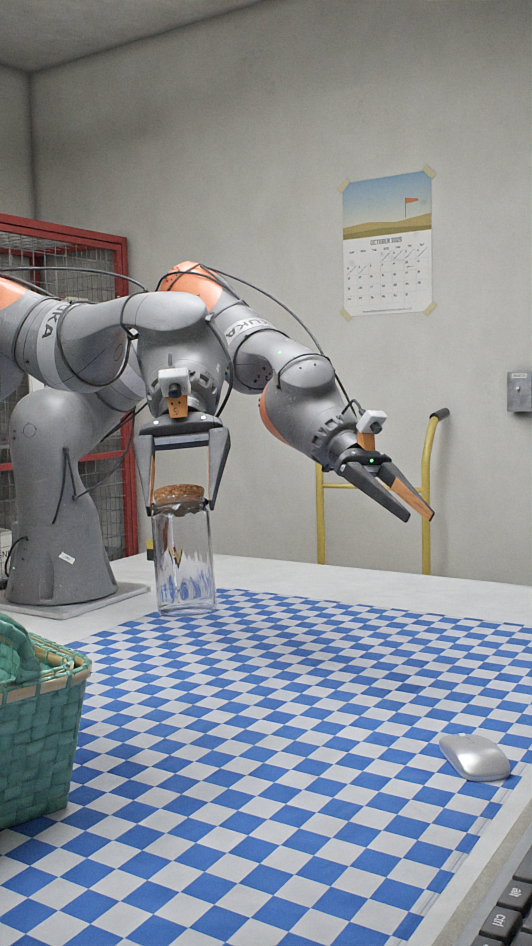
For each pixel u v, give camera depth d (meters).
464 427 2.615
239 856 0.831
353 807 0.921
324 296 2.831
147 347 1.194
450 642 1.495
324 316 2.838
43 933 0.719
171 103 3.091
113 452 3.215
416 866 0.806
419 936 0.705
